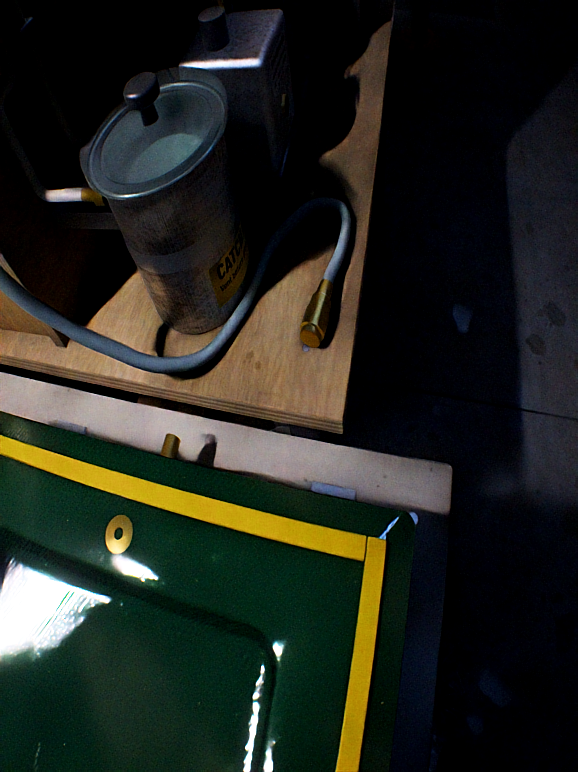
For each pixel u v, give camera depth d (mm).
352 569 250
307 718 220
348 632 236
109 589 286
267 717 235
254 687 253
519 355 1316
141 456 297
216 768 236
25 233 420
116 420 397
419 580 309
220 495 278
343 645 233
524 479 1161
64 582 293
